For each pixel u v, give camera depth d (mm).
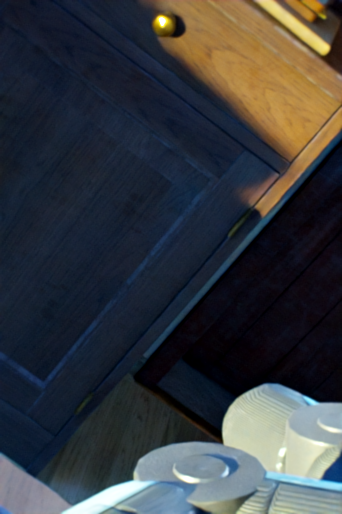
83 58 1362
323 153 1790
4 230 1509
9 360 1619
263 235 1881
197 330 2002
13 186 1472
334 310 2103
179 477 173
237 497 167
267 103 1339
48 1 1336
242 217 1413
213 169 1396
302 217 1849
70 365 1592
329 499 166
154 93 1364
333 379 2178
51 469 1754
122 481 1841
